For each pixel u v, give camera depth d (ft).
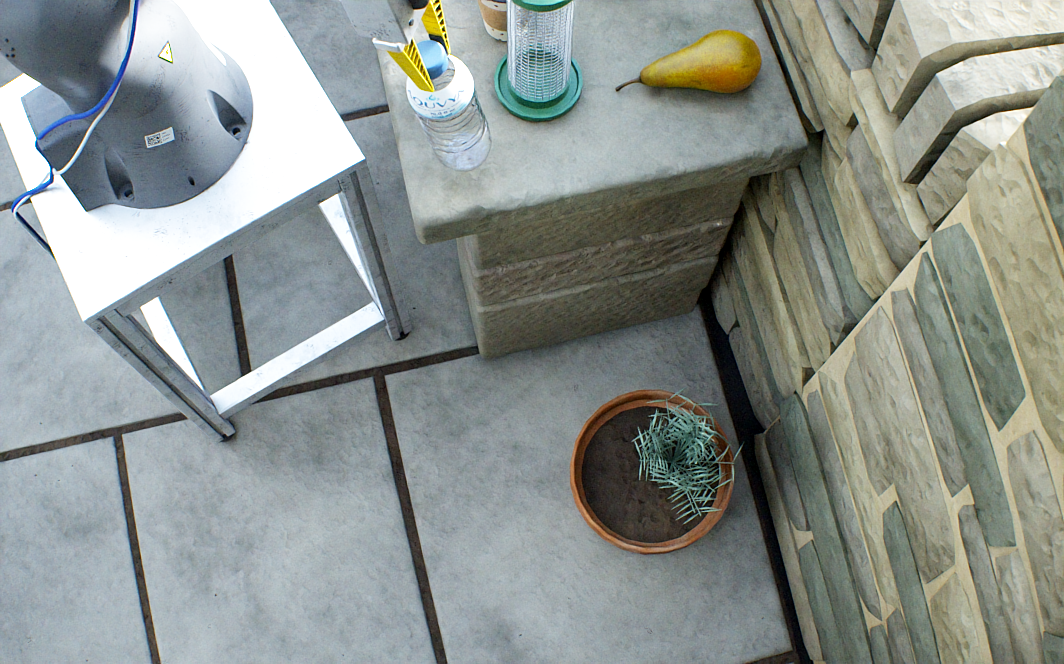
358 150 4.488
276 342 6.611
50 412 6.487
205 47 4.190
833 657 5.565
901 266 3.894
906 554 4.289
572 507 6.329
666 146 4.141
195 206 4.422
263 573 6.220
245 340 6.637
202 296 6.698
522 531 6.290
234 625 6.132
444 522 6.305
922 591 4.221
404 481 6.394
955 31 3.228
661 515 5.685
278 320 6.650
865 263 4.207
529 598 6.182
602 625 6.137
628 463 5.760
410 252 6.771
